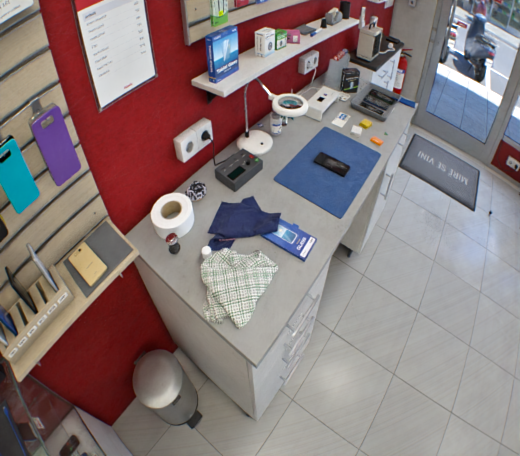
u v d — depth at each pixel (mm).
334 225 1075
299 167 1262
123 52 741
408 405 1481
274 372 1164
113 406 1356
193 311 897
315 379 1610
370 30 1857
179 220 1015
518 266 2018
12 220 622
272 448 1384
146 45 794
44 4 487
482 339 1676
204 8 886
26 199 570
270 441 1407
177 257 990
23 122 561
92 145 791
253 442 1403
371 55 1940
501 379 1486
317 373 1631
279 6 1191
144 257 988
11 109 519
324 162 1269
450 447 1296
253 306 861
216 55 924
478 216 2365
